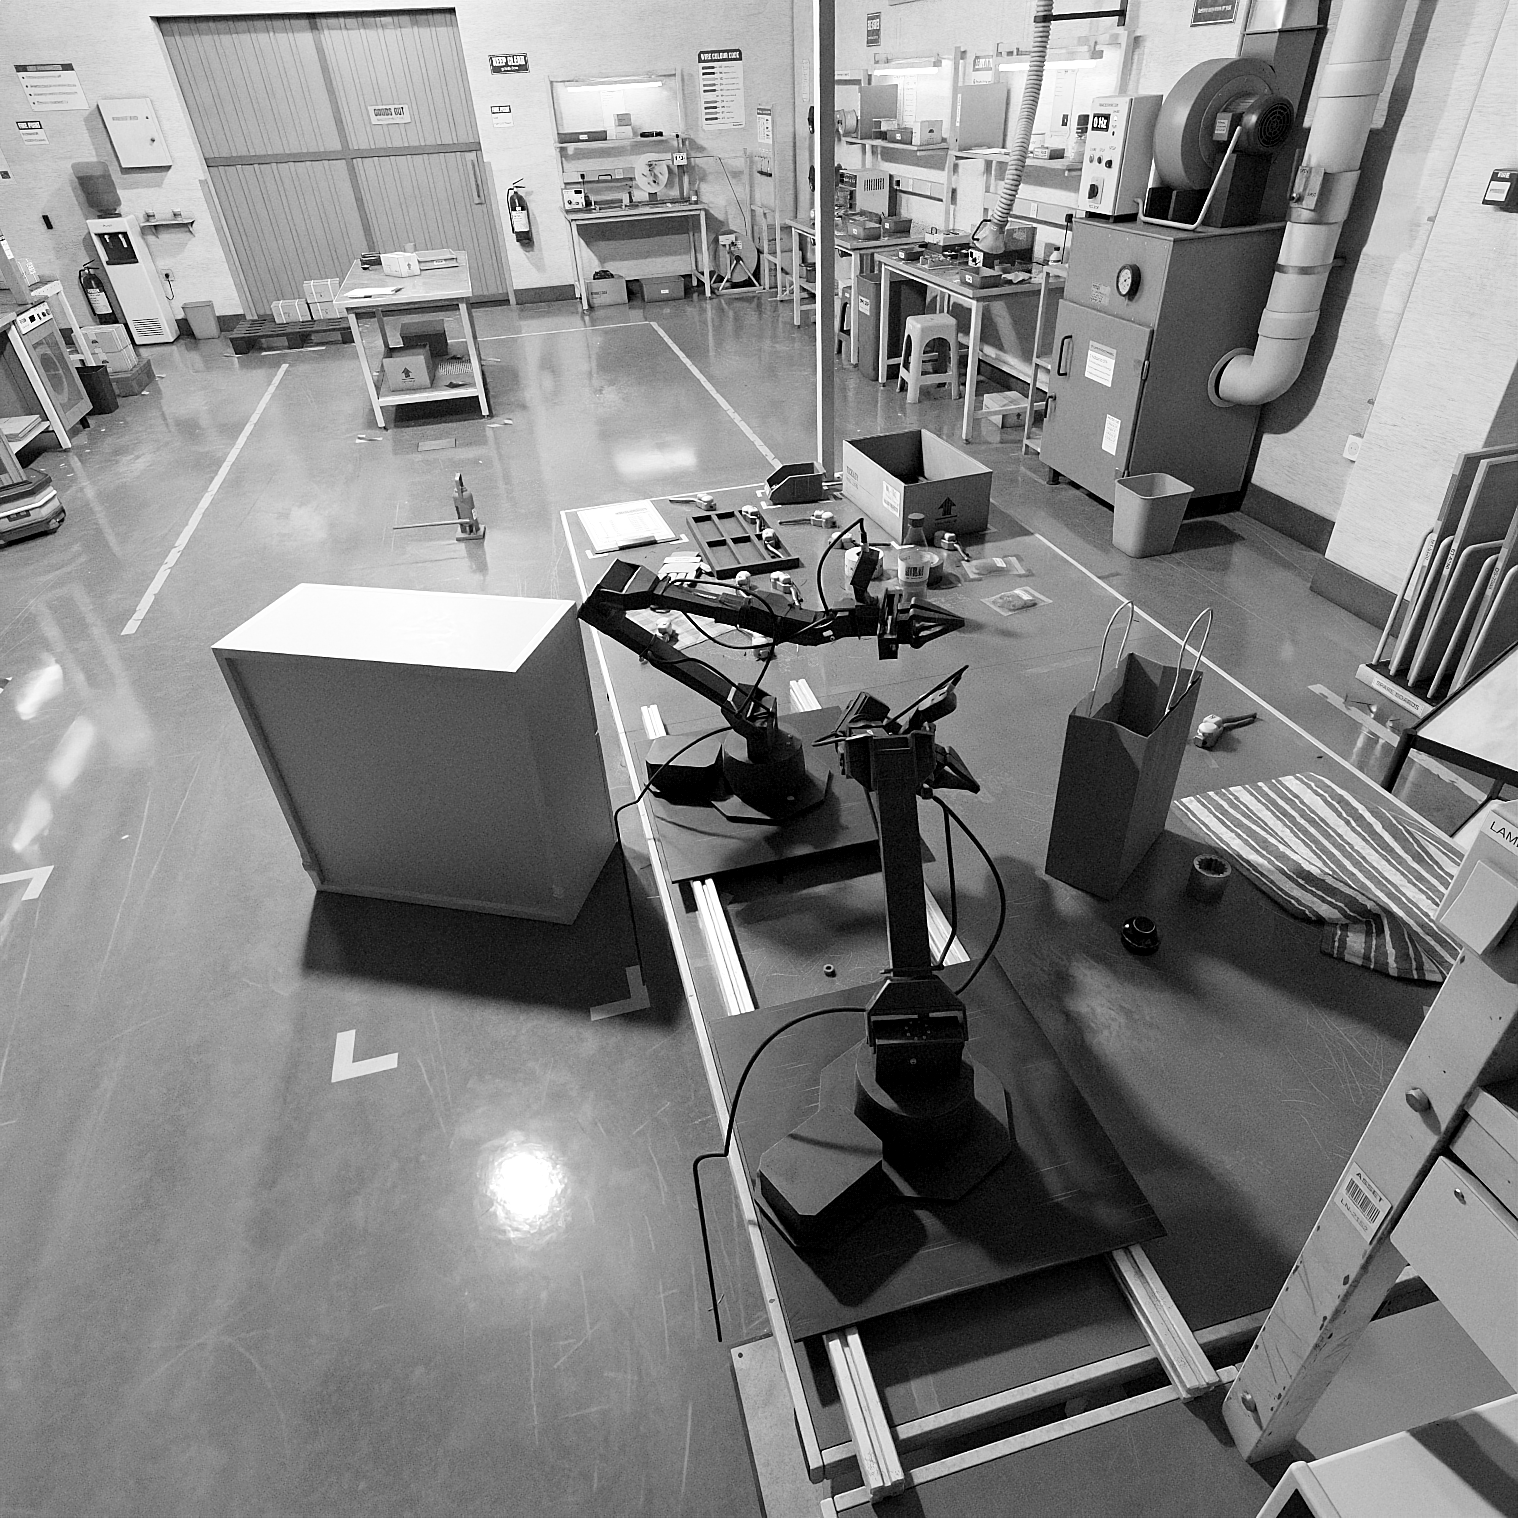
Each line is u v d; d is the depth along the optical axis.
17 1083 2.204
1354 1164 0.627
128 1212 1.933
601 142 8.871
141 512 5.253
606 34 8.712
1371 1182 0.616
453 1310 1.742
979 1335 0.914
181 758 3.259
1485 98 2.887
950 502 2.396
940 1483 0.823
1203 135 3.734
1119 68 4.654
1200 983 1.241
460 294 5.898
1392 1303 1.431
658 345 7.950
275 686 2.283
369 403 6.891
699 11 8.789
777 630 1.407
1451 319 3.095
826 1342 0.895
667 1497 1.500
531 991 2.339
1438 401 3.184
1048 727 1.730
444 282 6.188
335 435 6.281
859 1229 0.964
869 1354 0.905
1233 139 3.573
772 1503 1.485
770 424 6.020
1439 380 3.169
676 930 1.364
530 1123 2.042
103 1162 2.027
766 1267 0.974
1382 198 3.551
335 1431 1.599
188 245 8.808
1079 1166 1.007
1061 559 2.303
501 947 2.464
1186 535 4.321
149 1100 2.145
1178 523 4.087
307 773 2.434
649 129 9.178
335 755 2.373
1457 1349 0.890
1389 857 1.407
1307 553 4.102
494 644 2.176
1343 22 3.295
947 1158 1.011
